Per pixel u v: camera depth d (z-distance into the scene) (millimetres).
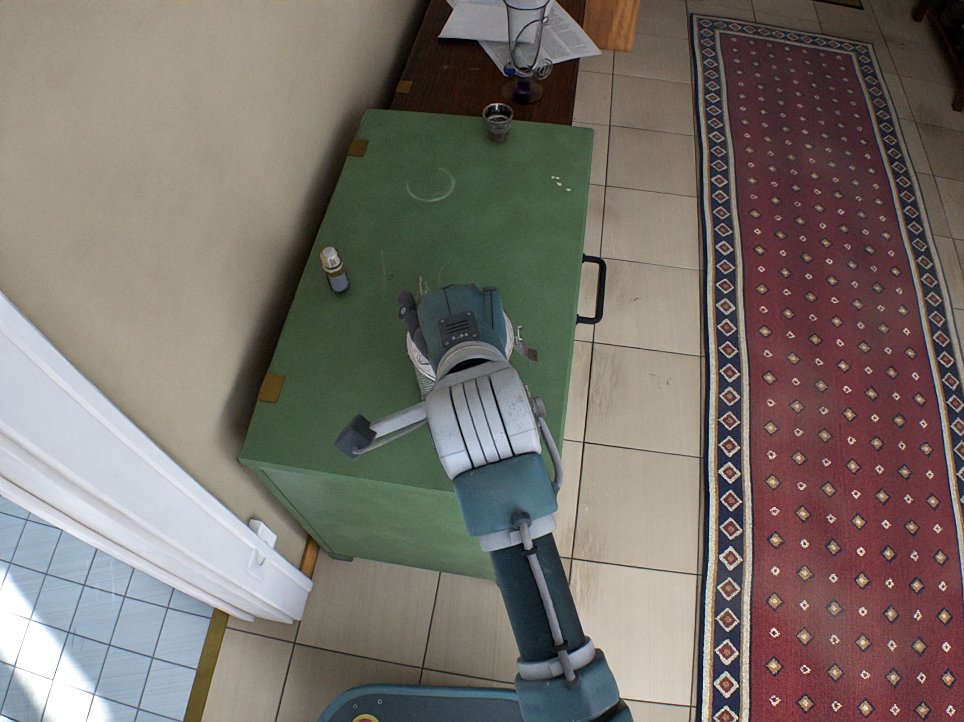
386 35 1375
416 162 1090
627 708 439
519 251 991
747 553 1296
